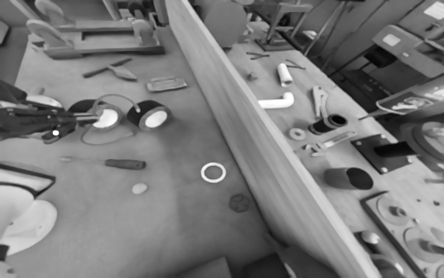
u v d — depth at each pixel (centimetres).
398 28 122.4
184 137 47.4
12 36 179.3
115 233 32.9
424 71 116.4
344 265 16.3
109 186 37.6
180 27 55.6
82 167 39.2
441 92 36.6
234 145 41.2
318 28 230.6
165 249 32.6
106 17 227.1
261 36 82.9
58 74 54.7
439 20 105.7
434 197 43.9
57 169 38.2
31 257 29.5
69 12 221.9
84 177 38.0
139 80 58.0
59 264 29.4
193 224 35.6
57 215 33.4
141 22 55.7
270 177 26.4
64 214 33.6
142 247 32.3
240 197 40.0
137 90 55.2
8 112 23.2
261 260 32.5
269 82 62.6
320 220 17.5
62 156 40.0
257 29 86.7
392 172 46.7
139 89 55.6
